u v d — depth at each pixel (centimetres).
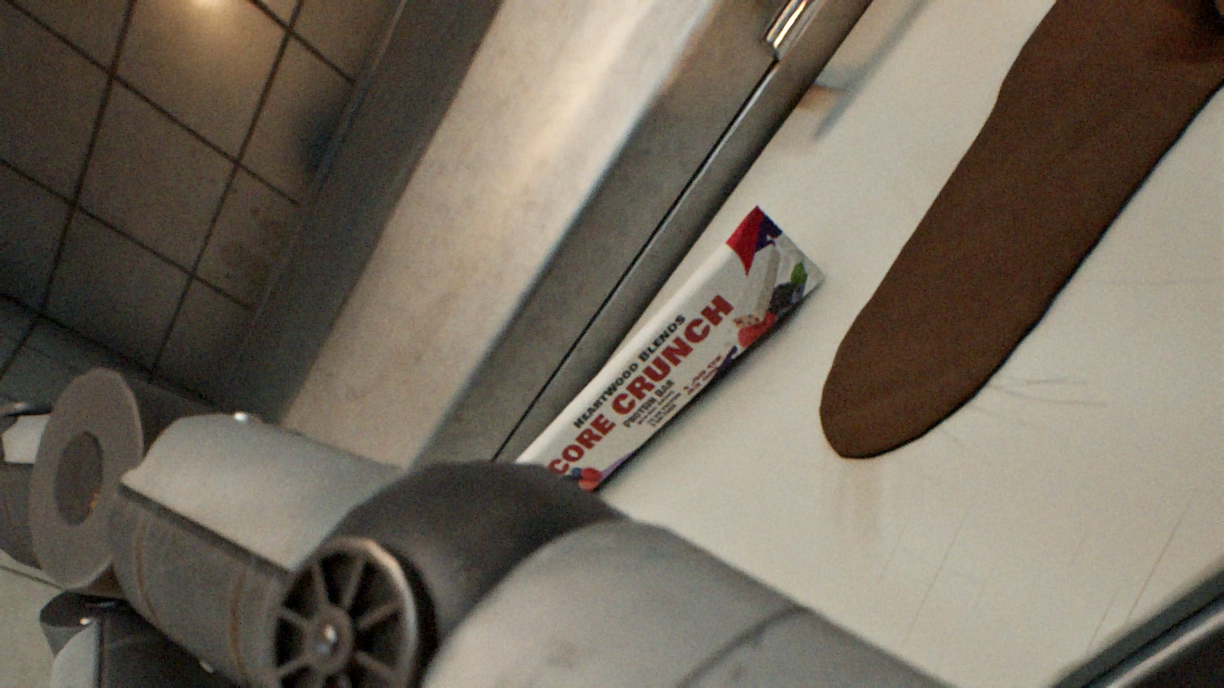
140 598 9.3
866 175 29.7
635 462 36.2
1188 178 20.4
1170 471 18.5
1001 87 25.7
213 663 8.7
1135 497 18.9
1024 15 26.2
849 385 26.7
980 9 27.8
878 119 30.1
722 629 5.1
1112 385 20.1
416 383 43.1
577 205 36.6
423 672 5.7
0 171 66.6
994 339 22.9
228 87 65.5
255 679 8.0
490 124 38.6
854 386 26.5
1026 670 19.6
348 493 7.4
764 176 34.9
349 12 63.8
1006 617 20.4
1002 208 24.1
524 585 5.6
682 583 5.5
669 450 34.3
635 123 34.7
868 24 32.4
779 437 29.1
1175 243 20.1
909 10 30.7
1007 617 20.4
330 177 64.1
